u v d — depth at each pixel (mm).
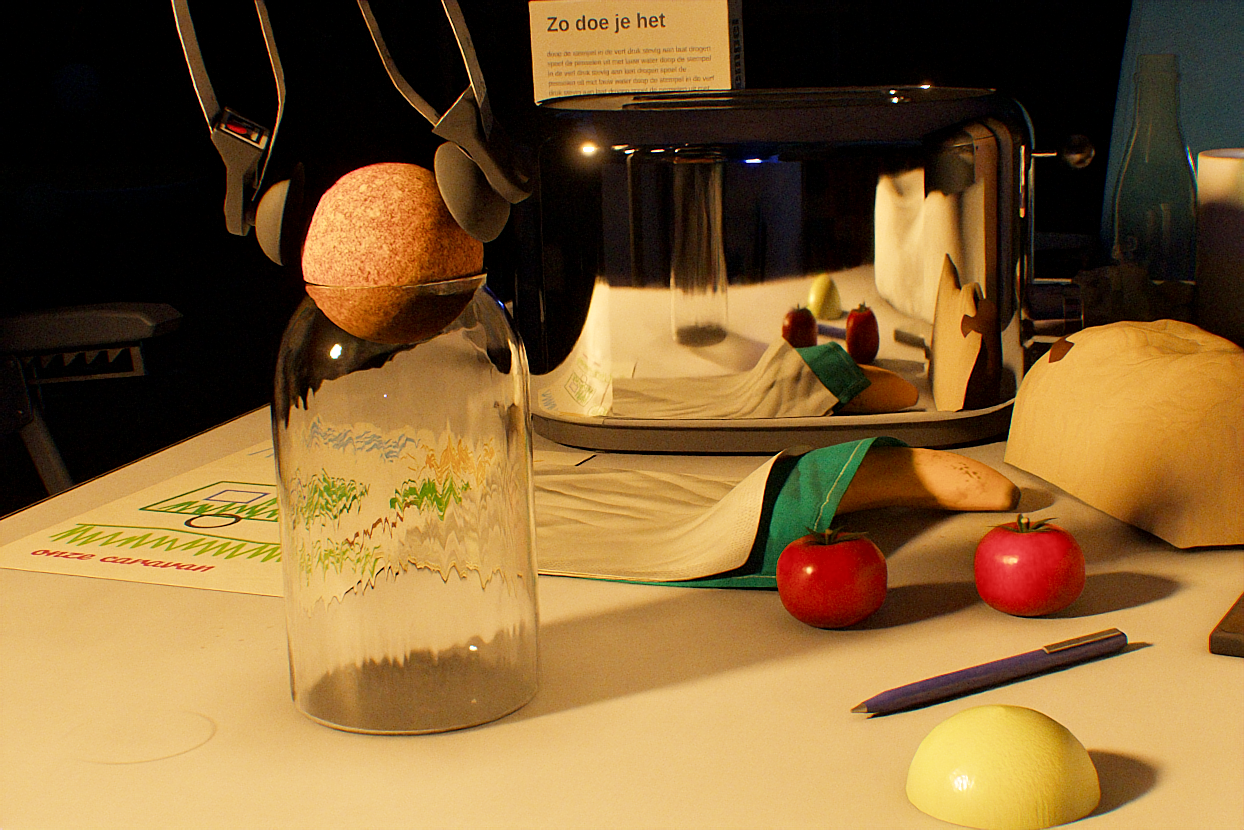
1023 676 865
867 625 938
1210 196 1496
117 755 817
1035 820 720
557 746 810
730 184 1201
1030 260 1258
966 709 833
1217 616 933
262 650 933
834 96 1276
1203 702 832
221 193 7726
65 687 895
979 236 1215
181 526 1135
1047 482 1166
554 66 1749
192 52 790
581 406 1251
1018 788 721
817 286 1209
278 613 984
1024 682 861
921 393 1223
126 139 10275
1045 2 6369
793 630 935
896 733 811
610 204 1218
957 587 987
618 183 1214
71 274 6914
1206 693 841
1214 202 1493
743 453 1256
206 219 7295
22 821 758
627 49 1726
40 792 783
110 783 789
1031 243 1258
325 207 812
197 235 7318
